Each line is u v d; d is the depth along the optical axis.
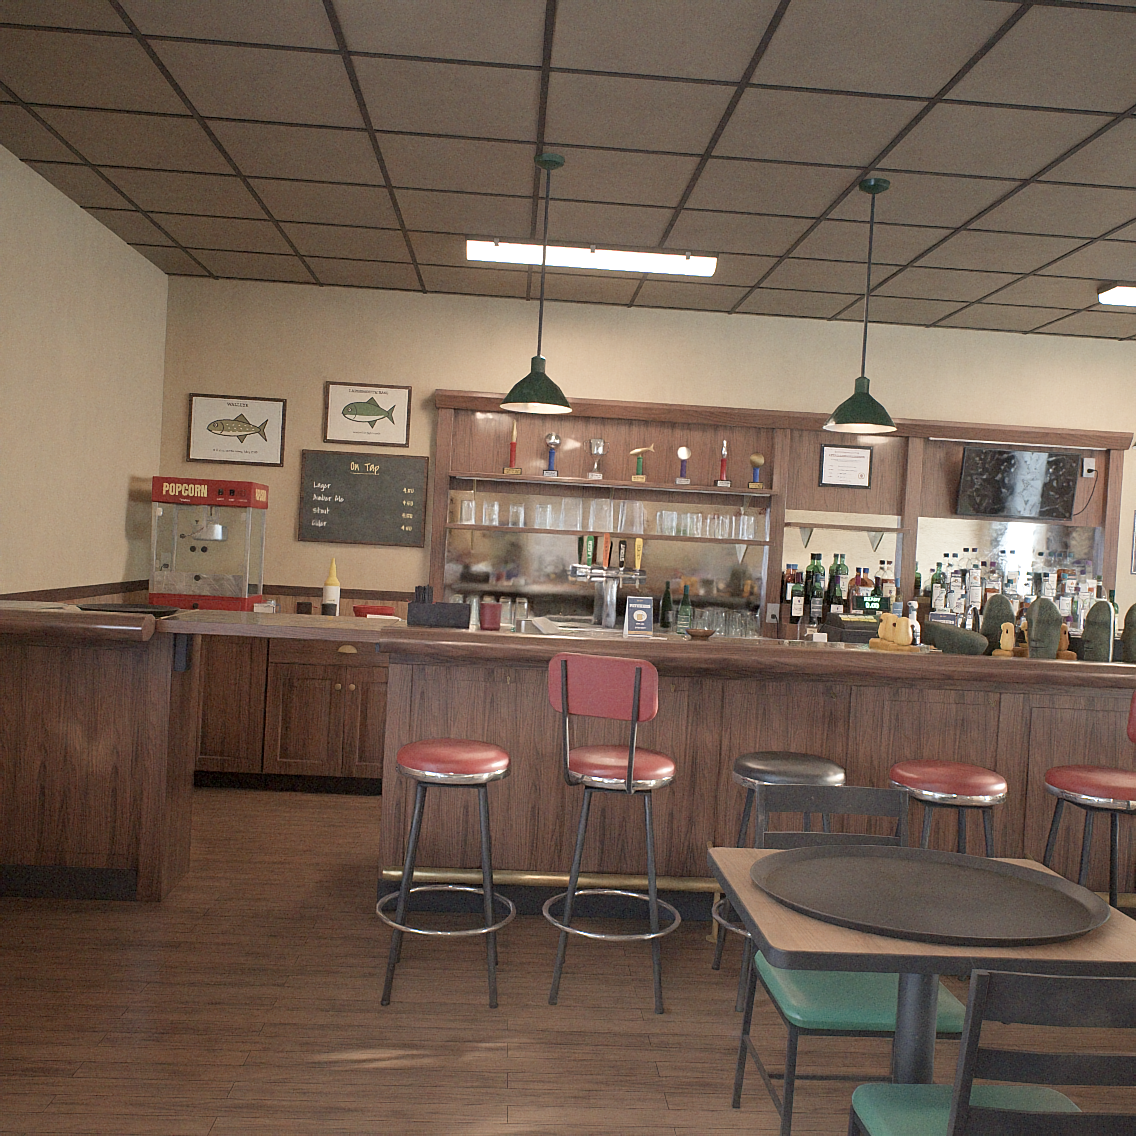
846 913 1.968
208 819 5.105
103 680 3.928
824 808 2.716
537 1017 3.163
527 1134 2.534
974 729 4.118
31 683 3.913
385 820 3.992
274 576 6.308
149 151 4.167
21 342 4.441
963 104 3.335
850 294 5.785
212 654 5.648
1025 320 6.181
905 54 3.037
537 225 4.857
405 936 3.747
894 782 3.418
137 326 5.777
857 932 1.883
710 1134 2.577
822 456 6.440
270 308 6.272
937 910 2.014
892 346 6.486
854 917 1.948
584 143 3.839
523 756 4.022
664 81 3.297
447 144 3.922
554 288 6.031
